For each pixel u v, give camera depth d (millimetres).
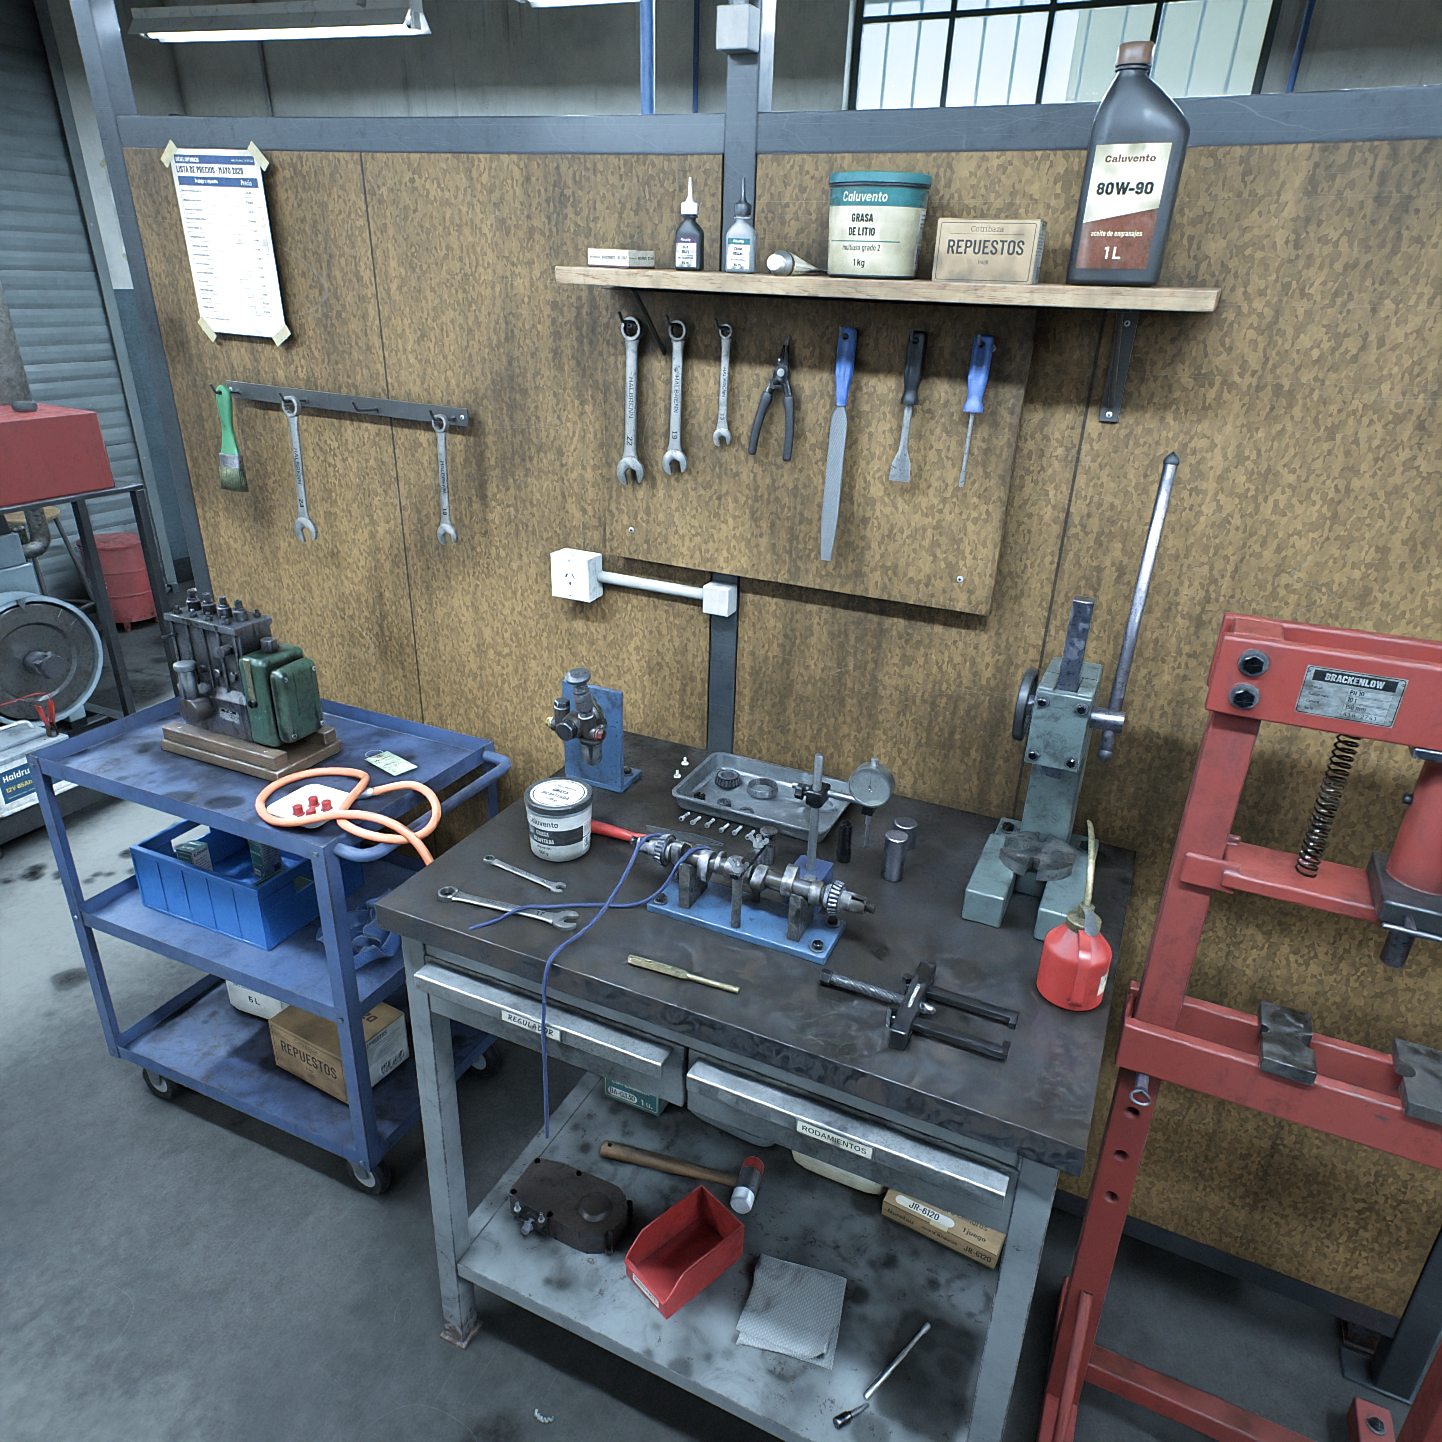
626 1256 1657
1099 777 1569
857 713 1704
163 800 1772
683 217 1417
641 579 1767
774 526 1601
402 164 1686
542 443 1769
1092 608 1252
